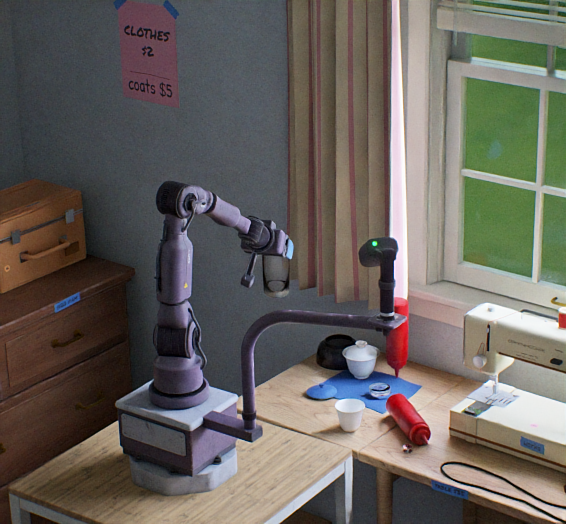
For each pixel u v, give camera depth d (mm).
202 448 3141
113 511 3111
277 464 3278
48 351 4122
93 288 4198
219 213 3166
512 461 3346
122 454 3336
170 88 4113
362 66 3597
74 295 4142
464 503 3802
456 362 3771
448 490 3265
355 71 3601
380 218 3696
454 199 3680
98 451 3351
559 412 3398
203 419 3117
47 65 4407
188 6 3979
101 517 3090
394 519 4076
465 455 3376
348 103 3630
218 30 3937
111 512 3107
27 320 4020
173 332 3118
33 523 4224
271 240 3374
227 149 4049
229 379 4323
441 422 3525
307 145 3771
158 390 3175
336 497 3367
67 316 4152
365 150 3677
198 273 4270
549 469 3309
